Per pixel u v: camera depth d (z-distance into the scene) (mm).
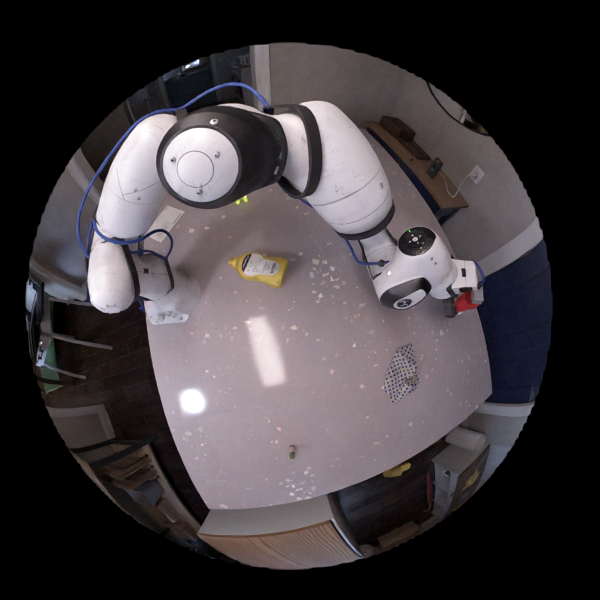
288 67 490
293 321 615
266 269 596
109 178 151
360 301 632
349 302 631
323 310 624
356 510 1030
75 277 1204
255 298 631
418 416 542
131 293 295
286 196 723
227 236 683
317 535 413
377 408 553
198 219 703
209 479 485
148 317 602
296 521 492
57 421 427
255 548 375
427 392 561
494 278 754
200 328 606
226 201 161
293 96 714
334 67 494
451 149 653
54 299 793
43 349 566
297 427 540
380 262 367
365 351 595
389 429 535
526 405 398
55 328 1323
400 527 877
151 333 598
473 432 899
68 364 1241
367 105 812
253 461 510
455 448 1042
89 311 1389
